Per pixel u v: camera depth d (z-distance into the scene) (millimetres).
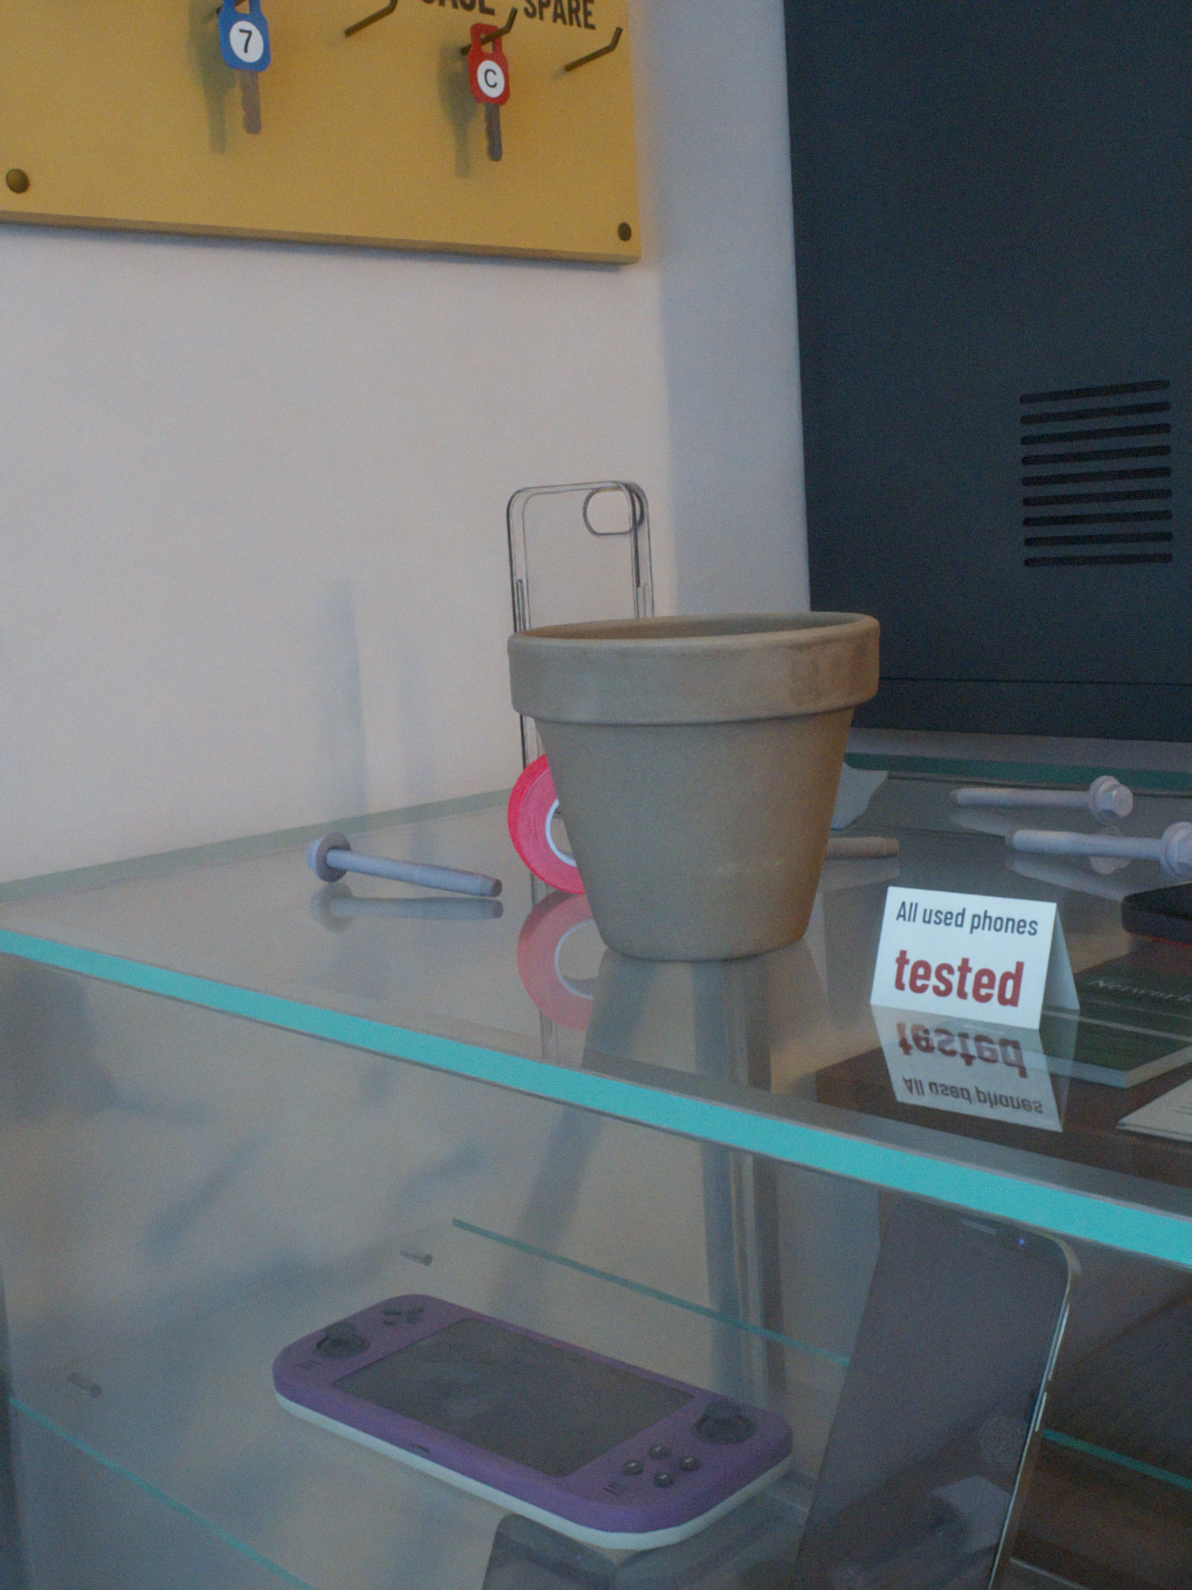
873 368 1088
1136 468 976
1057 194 986
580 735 548
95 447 817
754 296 1101
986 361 1032
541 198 963
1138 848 648
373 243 895
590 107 982
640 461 1045
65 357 805
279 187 854
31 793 806
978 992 483
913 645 1095
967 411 1046
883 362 1082
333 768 914
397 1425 695
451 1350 755
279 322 878
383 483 925
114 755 832
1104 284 974
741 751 535
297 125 859
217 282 854
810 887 569
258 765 885
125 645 833
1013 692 1050
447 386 948
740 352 1096
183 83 818
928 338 1057
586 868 571
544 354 992
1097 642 1007
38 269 794
